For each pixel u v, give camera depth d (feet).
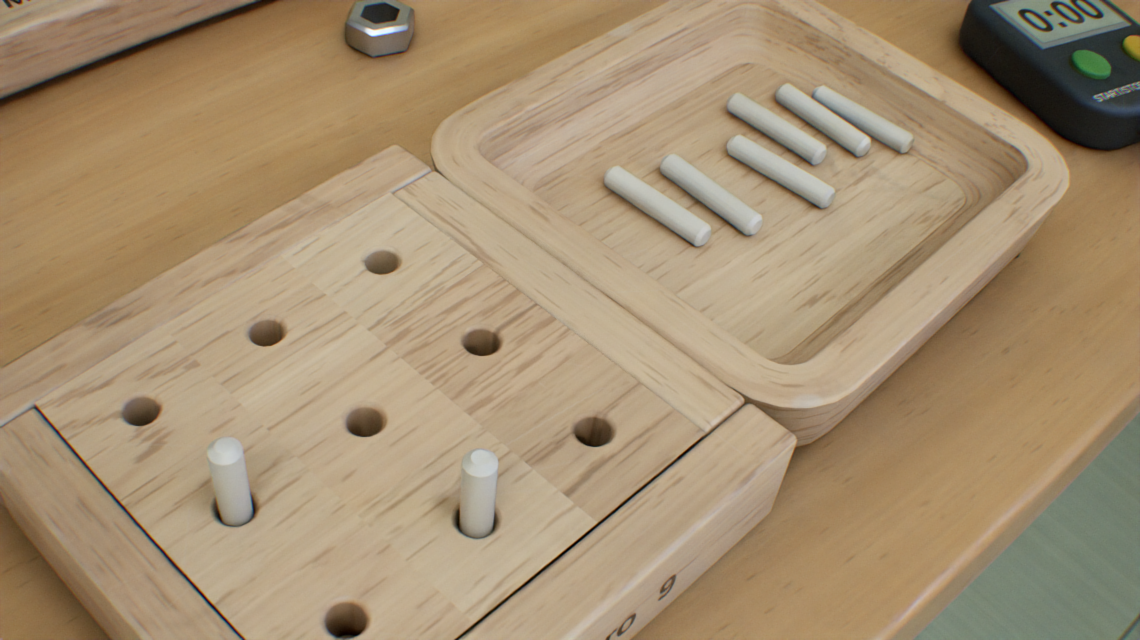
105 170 1.109
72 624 0.813
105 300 1.006
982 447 0.988
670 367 0.881
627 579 0.766
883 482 0.957
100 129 1.146
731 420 0.855
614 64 1.116
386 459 0.808
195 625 0.716
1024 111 1.302
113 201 1.083
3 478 0.784
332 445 0.811
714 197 1.053
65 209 1.072
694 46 1.192
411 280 0.913
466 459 0.739
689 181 1.065
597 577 0.765
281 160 1.136
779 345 0.972
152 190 1.096
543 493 0.802
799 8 1.204
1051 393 1.034
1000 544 0.986
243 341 0.861
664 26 1.159
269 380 0.841
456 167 0.999
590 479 0.812
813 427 0.909
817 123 1.146
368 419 0.847
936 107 1.137
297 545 0.759
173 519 0.762
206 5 1.238
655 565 0.776
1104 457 4.197
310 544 0.760
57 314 0.991
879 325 0.927
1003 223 1.020
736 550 0.905
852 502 0.942
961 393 1.024
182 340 0.857
